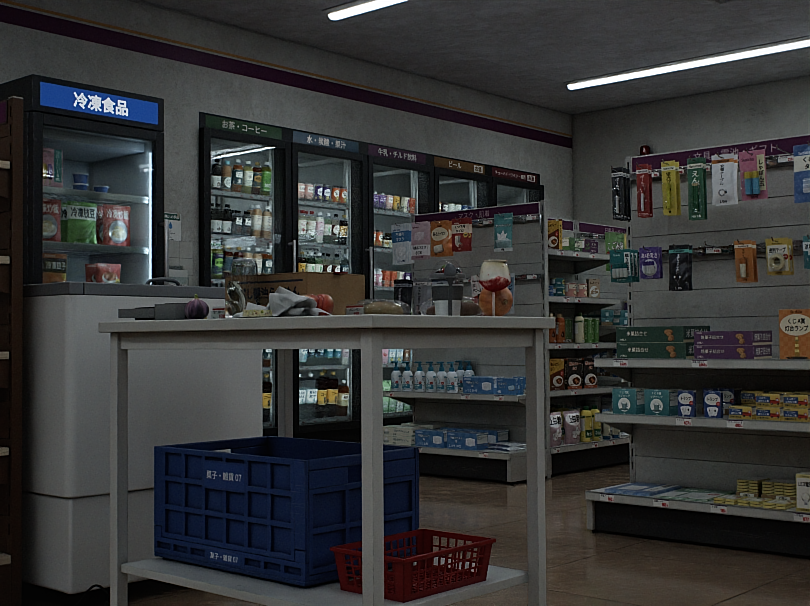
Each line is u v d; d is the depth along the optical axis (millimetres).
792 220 3859
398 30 7128
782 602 2949
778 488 3754
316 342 2196
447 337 2263
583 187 9760
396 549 2471
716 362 3773
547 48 7598
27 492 3024
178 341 2492
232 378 3276
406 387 5948
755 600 2974
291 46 7362
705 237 4075
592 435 6009
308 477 2351
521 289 5725
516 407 5731
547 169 9549
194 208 6731
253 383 3336
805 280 3825
